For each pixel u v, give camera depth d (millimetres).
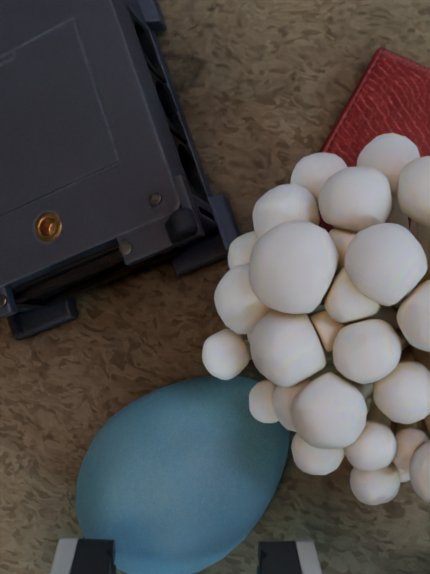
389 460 173
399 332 211
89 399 278
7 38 241
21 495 283
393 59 247
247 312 182
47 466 280
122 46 228
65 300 270
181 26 284
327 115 262
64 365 283
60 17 236
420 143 241
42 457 282
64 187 230
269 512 254
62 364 283
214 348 192
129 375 274
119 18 233
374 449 171
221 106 275
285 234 170
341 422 166
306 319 173
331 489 248
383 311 195
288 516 251
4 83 240
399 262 157
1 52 241
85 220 227
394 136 188
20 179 235
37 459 282
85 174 228
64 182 230
